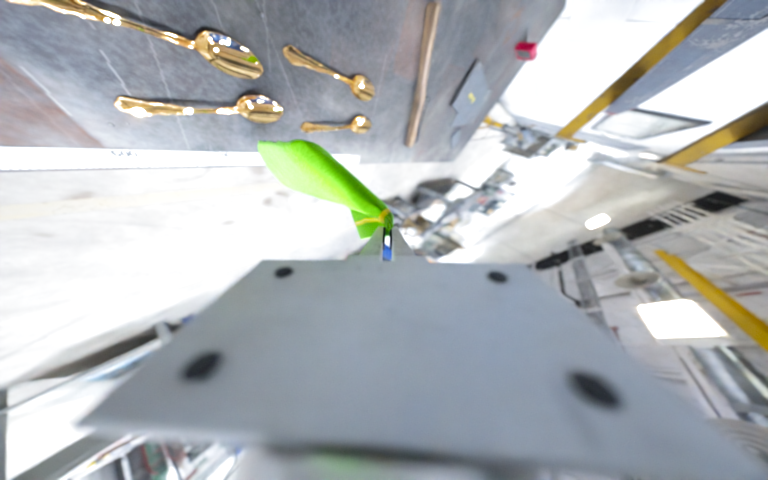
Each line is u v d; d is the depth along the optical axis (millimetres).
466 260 10752
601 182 5584
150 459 3661
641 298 3406
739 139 390
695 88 858
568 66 1012
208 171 877
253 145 282
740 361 1807
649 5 541
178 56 178
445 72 419
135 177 730
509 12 401
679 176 3998
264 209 1280
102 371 1261
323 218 1862
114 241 856
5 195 573
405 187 2610
